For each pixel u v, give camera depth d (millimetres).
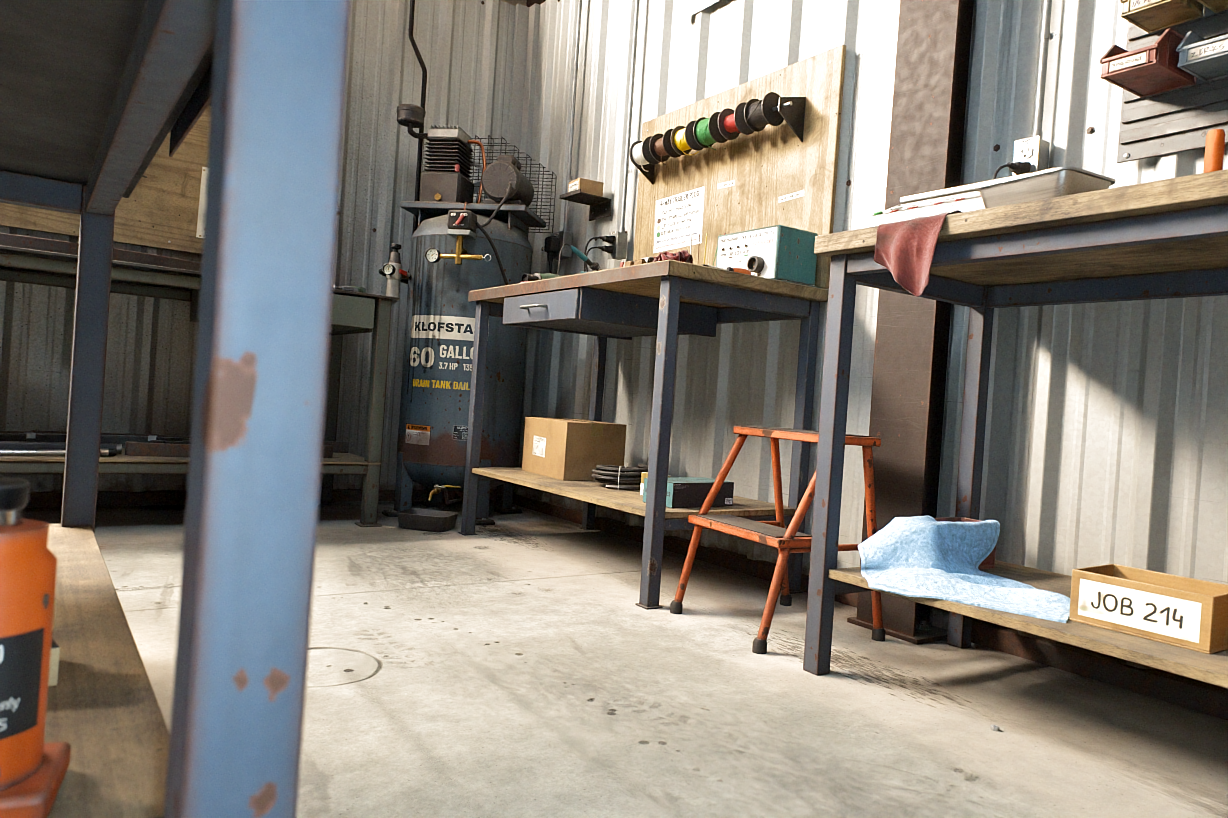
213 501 370
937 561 1677
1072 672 1870
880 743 1388
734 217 2826
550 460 2943
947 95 2034
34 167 1416
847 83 2503
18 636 540
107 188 1300
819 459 1740
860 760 1314
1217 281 1617
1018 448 2029
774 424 2693
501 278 3401
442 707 1414
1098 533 1870
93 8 768
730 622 2096
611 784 1174
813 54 2639
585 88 3750
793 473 2495
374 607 2014
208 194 399
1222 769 1389
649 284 2370
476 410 3095
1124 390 1841
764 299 2371
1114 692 1753
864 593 2155
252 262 375
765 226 2703
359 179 3759
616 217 3444
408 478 3448
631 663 1716
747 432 2180
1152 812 1211
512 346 3465
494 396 3406
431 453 3353
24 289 3087
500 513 3702
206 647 371
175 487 3395
